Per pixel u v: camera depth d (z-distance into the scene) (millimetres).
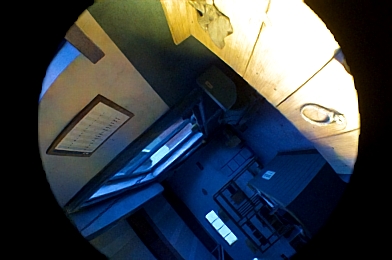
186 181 4891
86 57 332
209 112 1805
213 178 4830
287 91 352
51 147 453
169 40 523
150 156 1928
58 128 445
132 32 398
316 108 293
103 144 731
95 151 722
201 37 502
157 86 692
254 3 241
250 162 4787
